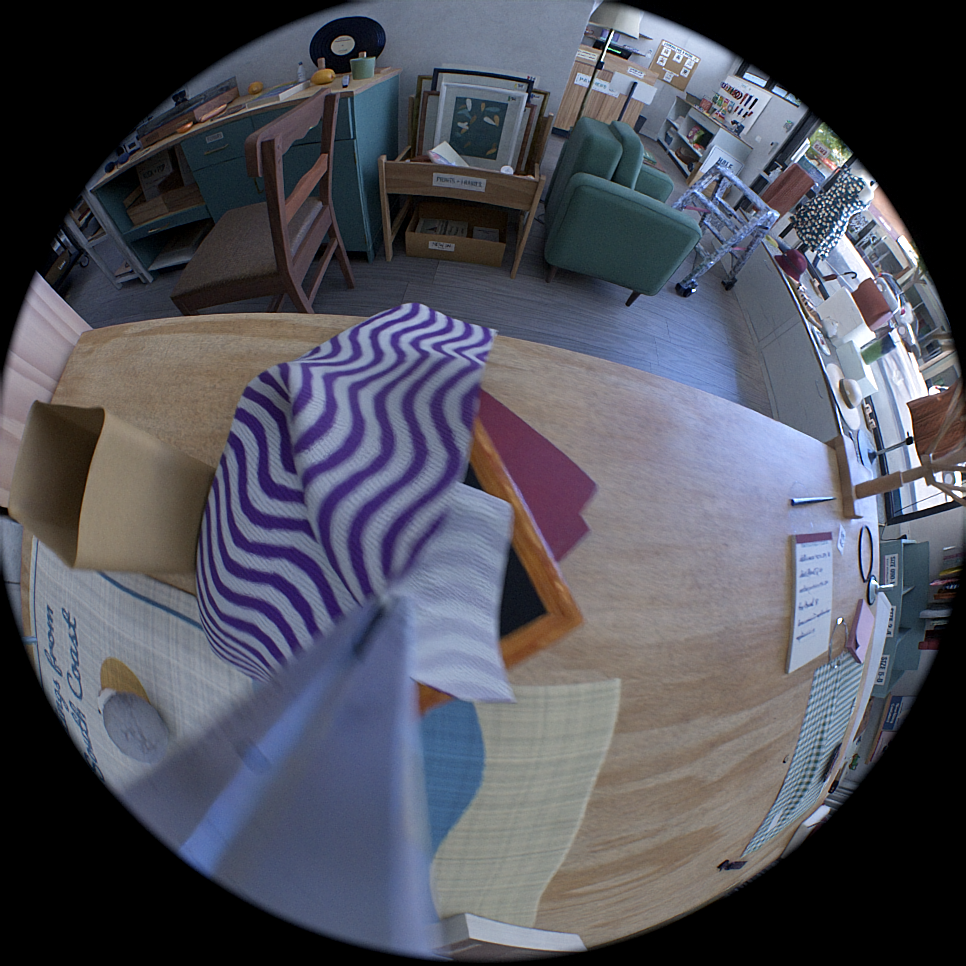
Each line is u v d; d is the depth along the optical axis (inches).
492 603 5.37
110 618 5.46
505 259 56.68
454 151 36.86
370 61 19.16
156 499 4.38
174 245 43.40
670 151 97.60
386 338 8.11
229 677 6.07
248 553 4.86
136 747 3.21
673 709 7.45
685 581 8.50
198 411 7.69
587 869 5.44
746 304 65.48
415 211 50.69
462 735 6.68
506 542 5.47
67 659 4.16
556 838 5.86
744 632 8.35
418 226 52.91
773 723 7.54
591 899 4.81
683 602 8.33
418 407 6.13
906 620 24.44
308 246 31.53
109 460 3.08
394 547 4.58
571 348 52.95
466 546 5.36
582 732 7.00
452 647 4.73
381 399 6.22
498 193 38.36
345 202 38.03
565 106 68.82
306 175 23.60
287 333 8.70
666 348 56.94
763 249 54.90
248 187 31.31
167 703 5.29
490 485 5.90
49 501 3.27
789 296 49.81
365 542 4.65
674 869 5.28
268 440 5.72
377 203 44.48
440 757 6.42
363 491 4.93
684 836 5.93
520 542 5.72
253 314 8.72
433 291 52.21
